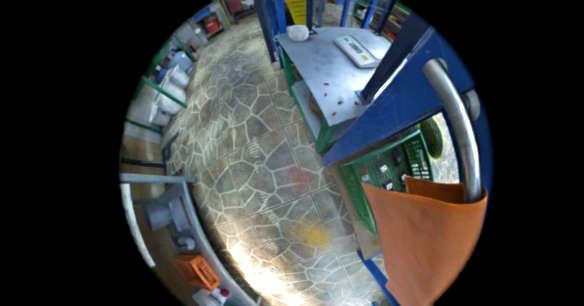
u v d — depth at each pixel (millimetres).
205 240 604
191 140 814
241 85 850
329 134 440
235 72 865
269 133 816
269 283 723
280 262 745
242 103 835
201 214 766
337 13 1008
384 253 147
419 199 63
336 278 732
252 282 719
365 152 659
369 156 455
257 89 844
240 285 710
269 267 740
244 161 801
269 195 785
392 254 119
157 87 340
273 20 373
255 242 757
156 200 563
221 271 566
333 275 735
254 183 790
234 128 819
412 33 60
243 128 819
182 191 612
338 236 765
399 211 91
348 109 311
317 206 781
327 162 630
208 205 773
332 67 323
